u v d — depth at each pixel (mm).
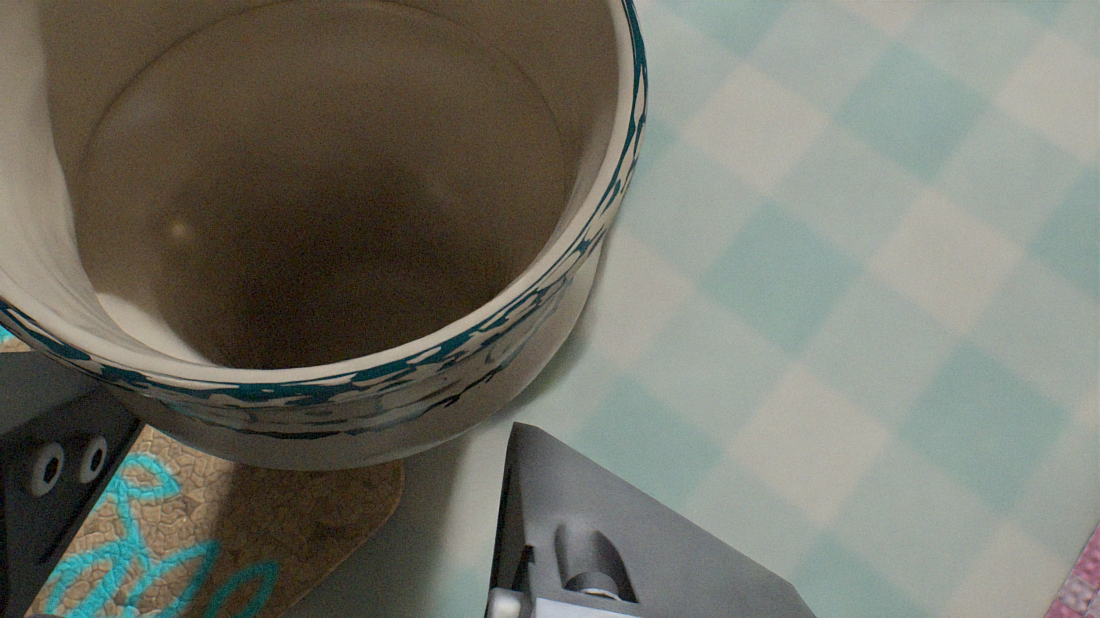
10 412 94
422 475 188
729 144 208
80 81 112
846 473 185
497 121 138
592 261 119
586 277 118
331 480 184
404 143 154
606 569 93
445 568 183
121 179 125
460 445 190
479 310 83
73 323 81
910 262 198
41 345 77
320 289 189
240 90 137
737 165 206
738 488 185
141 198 127
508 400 113
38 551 103
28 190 98
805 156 206
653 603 83
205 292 143
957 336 193
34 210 98
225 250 151
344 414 95
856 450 187
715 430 189
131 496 185
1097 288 195
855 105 209
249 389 77
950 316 194
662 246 201
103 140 124
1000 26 214
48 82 105
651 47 216
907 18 216
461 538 184
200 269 143
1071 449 185
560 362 194
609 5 99
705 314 196
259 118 143
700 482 186
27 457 91
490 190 147
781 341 194
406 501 187
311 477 184
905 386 190
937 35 214
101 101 117
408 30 138
